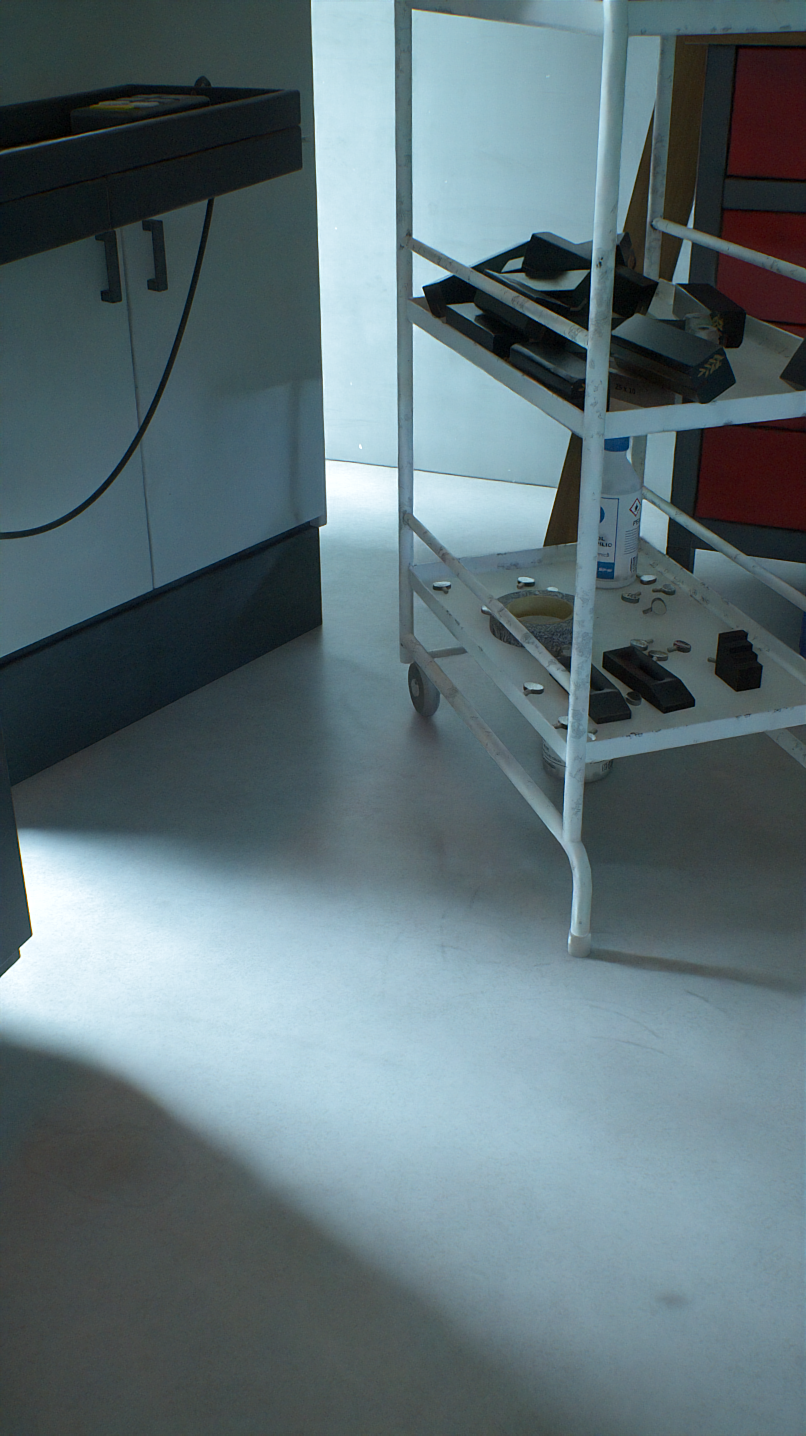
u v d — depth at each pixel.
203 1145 1.308
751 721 1.540
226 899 1.638
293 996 1.489
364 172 2.683
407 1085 1.374
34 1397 1.086
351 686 2.092
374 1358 1.113
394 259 2.733
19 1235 1.220
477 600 1.854
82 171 1.234
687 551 2.111
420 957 1.543
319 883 1.664
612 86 1.180
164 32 1.688
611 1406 1.075
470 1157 1.293
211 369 1.900
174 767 1.895
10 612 1.746
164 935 1.581
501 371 1.493
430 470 2.893
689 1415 1.068
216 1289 1.170
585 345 1.296
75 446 1.755
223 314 1.890
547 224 2.597
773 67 1.798
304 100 1.898
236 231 1.867
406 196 1.690
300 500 2.117
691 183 2.063
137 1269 1.188
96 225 1.265
